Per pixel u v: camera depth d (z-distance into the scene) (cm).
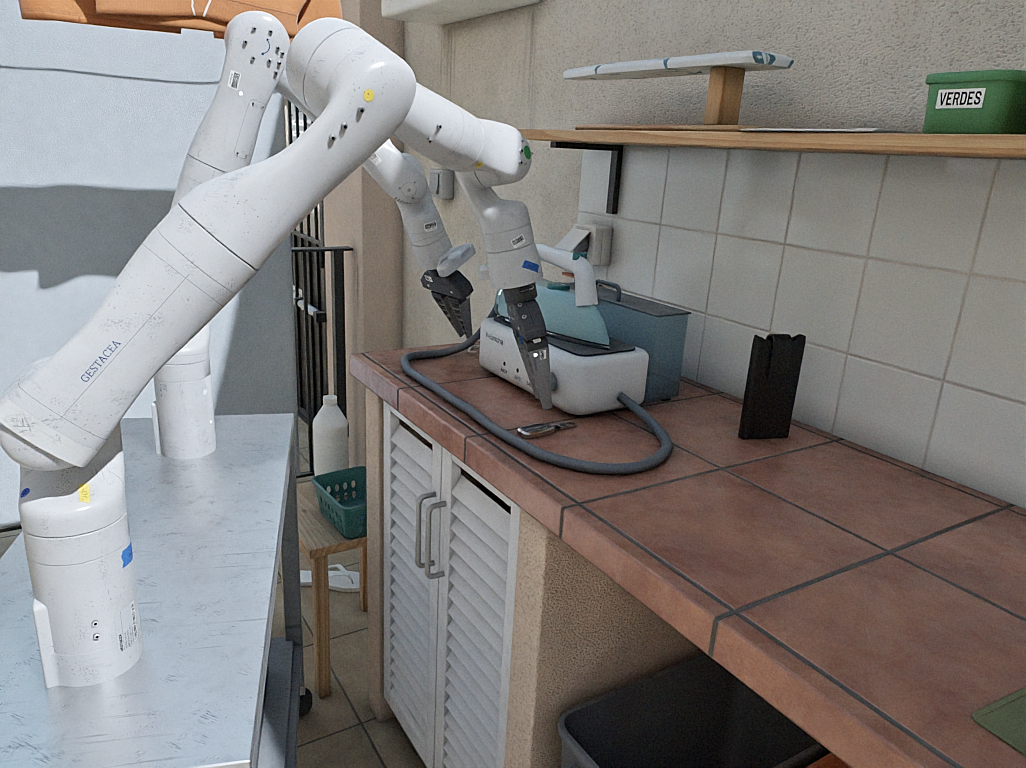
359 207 247.4
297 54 68.5
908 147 84.1
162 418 127.7
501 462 102.5
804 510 92.9
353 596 220.9
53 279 177.9
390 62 67.4
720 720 131.7
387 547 156.8
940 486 102.0
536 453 103.2
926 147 82.4
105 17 136.9
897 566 81.0
